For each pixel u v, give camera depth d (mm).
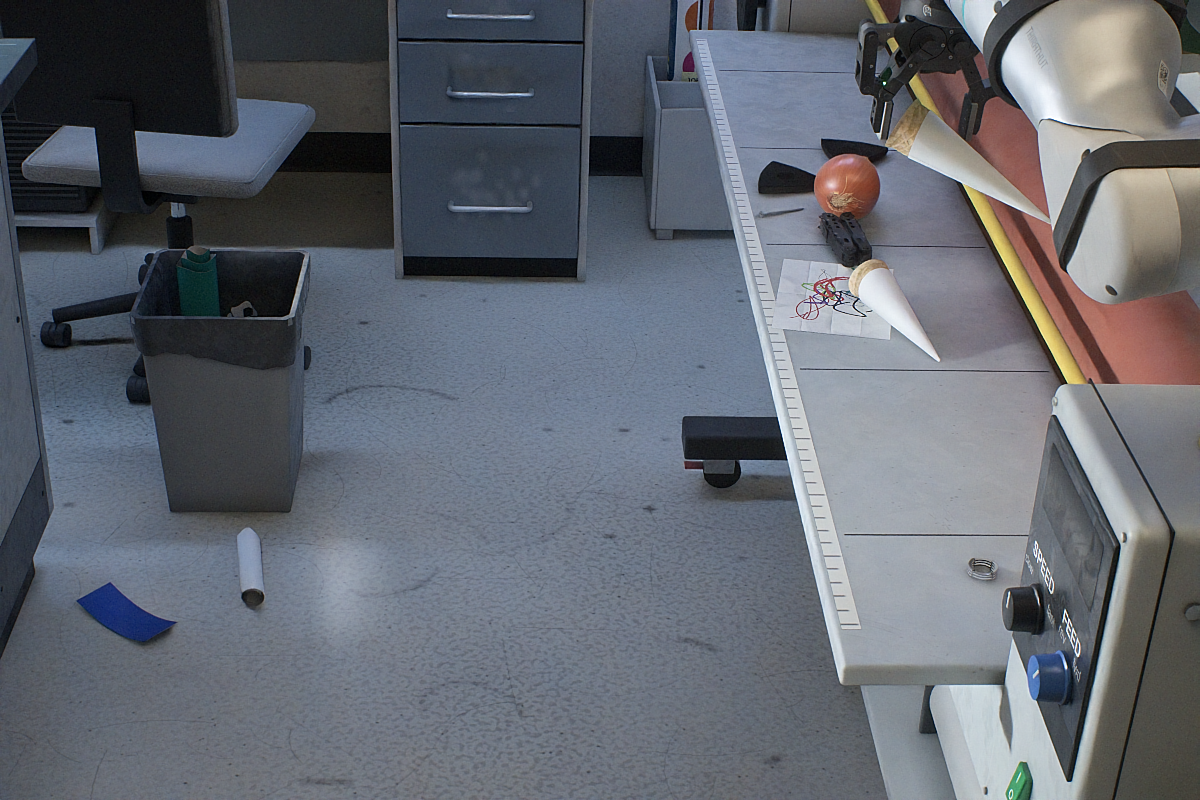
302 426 3383
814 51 2755
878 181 2174
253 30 4400
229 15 4379
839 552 1580
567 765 2674
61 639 2899
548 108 3871
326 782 2626
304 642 2913
